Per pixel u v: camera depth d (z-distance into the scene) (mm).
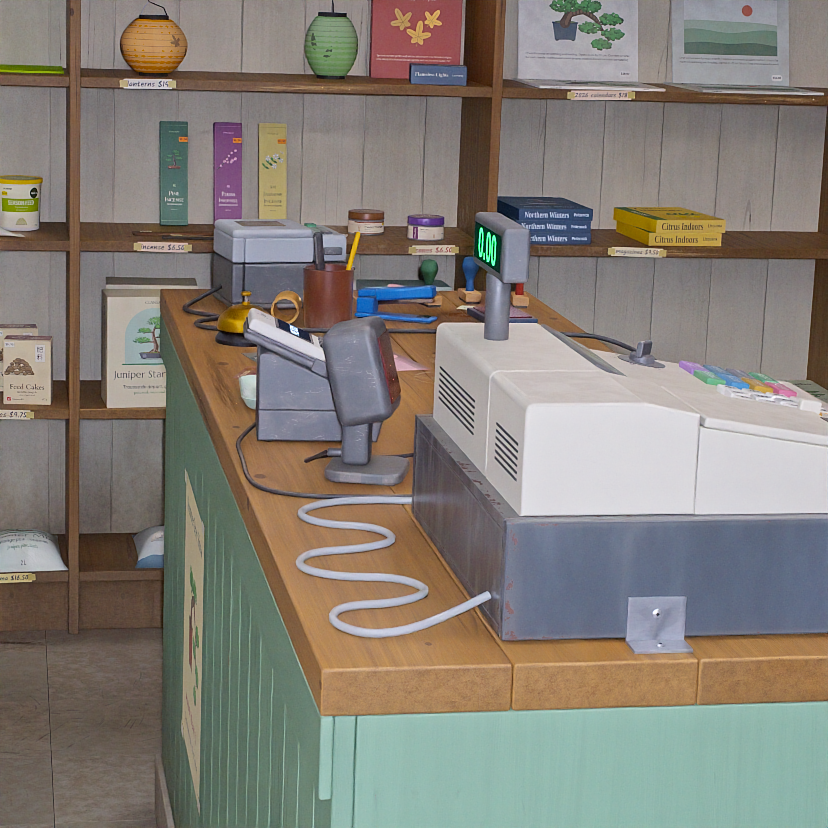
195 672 2955
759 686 1739
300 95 4778
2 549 4598
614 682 1715
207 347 2990
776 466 1766
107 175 4738
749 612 1773
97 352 4818
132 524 4918
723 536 1754
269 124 4755
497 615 1752
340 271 3132
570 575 1737
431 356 2985
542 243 4662
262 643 2164
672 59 4860
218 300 3392
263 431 2422
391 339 3105
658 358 5066
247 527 2194
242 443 2418
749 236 4932
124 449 4877
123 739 4023
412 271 4911
